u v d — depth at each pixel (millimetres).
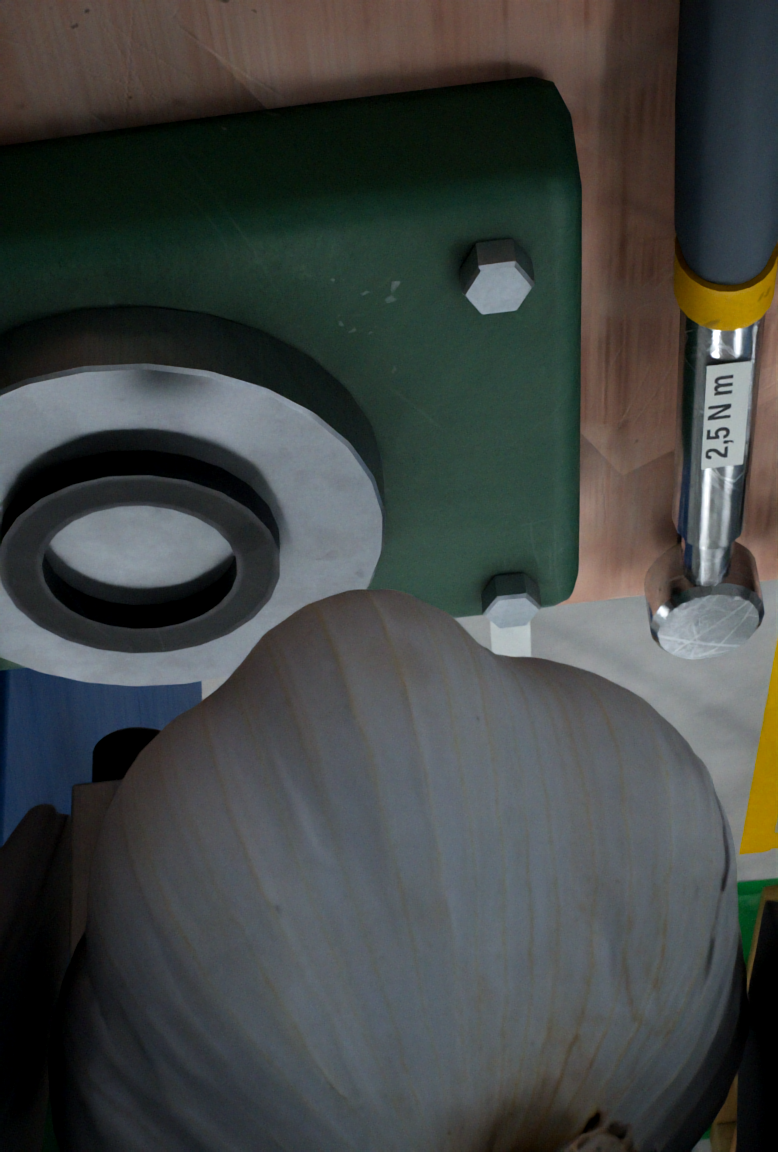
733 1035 122
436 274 388
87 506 406
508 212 377
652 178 421
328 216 377
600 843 114
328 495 420
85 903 374
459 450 436
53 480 403
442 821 109
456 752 111
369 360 408
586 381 477
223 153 385
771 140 375
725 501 471
